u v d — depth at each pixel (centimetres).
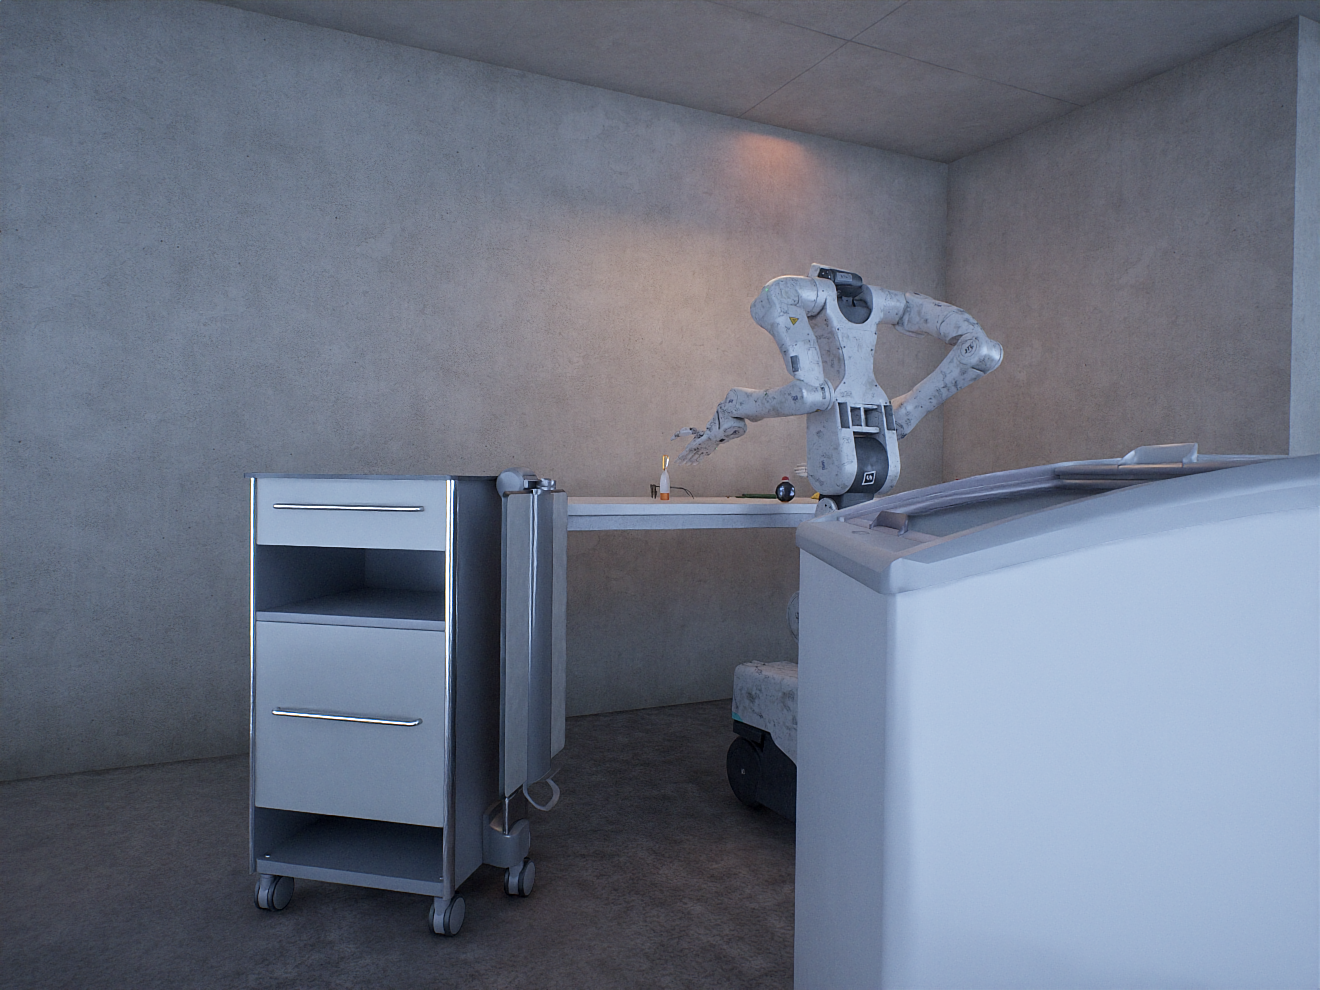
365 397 292.1
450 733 165.0
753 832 220.7
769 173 358.9
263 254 277.9
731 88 325.4
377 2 269.1
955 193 395.8
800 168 365.4
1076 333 339.5
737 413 244.8
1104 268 328.9
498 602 186.5
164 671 268.1
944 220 399.9
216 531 273.6
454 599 165.3
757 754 232.3
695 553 347.2
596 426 328.0
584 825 223.8
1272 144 276.5
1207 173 294.7
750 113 347.4
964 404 390.4
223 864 199.1
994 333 375.5
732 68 309.5
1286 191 272.8
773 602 363.5
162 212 265.7
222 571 274.5
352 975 155.6
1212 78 293.3
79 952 162.0
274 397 280.1
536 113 315.8
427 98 299.1
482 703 179.5
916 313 242.6
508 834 179.0
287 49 279.9
